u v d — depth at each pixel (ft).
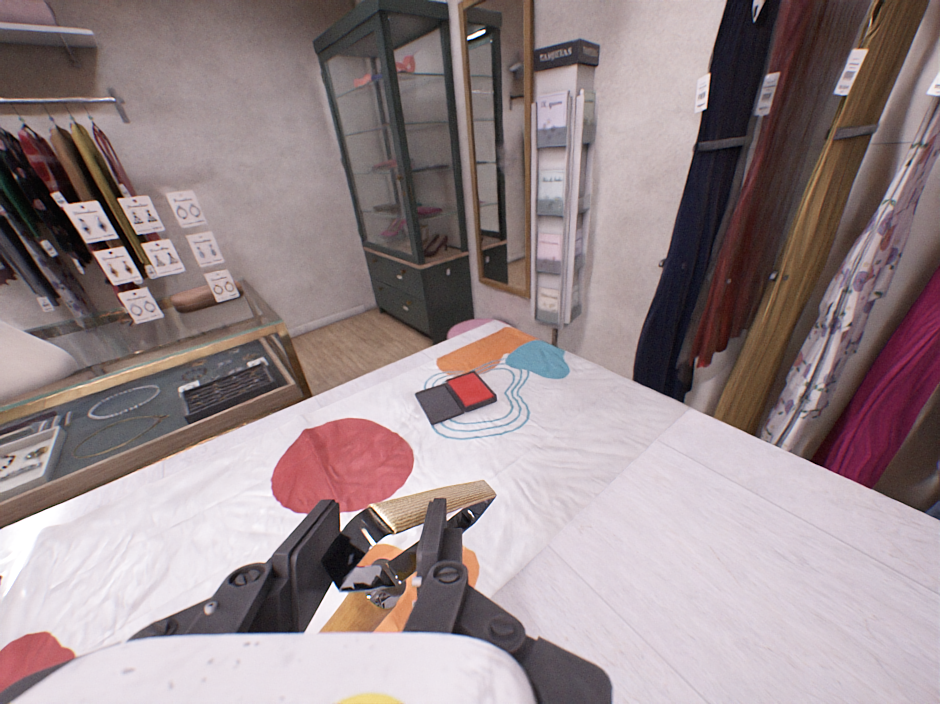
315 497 1.814
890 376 2.451
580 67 3.863
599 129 5.010
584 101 4.002
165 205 7.303
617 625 1.244
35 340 2.255
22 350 2.167
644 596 1.315
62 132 5.371
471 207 7.720
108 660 0.234
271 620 0.347
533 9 5.086
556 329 5.736
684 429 2.019
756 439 1.914
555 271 4.984
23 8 5.066
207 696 0.203
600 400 2.293
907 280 3.325
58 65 5.895
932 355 2.340
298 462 2.035
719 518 1.550
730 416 3.578
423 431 2.175
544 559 1.459
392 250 8.384
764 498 1.614
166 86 6.746
